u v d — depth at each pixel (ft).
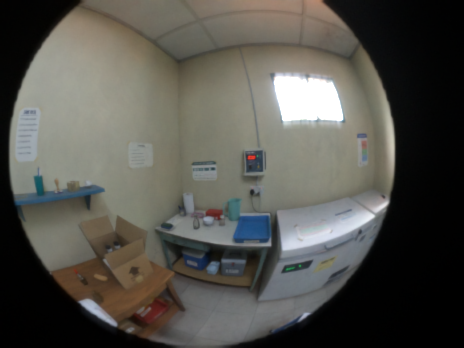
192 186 5.272
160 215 4.057
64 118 1.424
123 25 2.116
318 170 3.310
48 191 0.955
